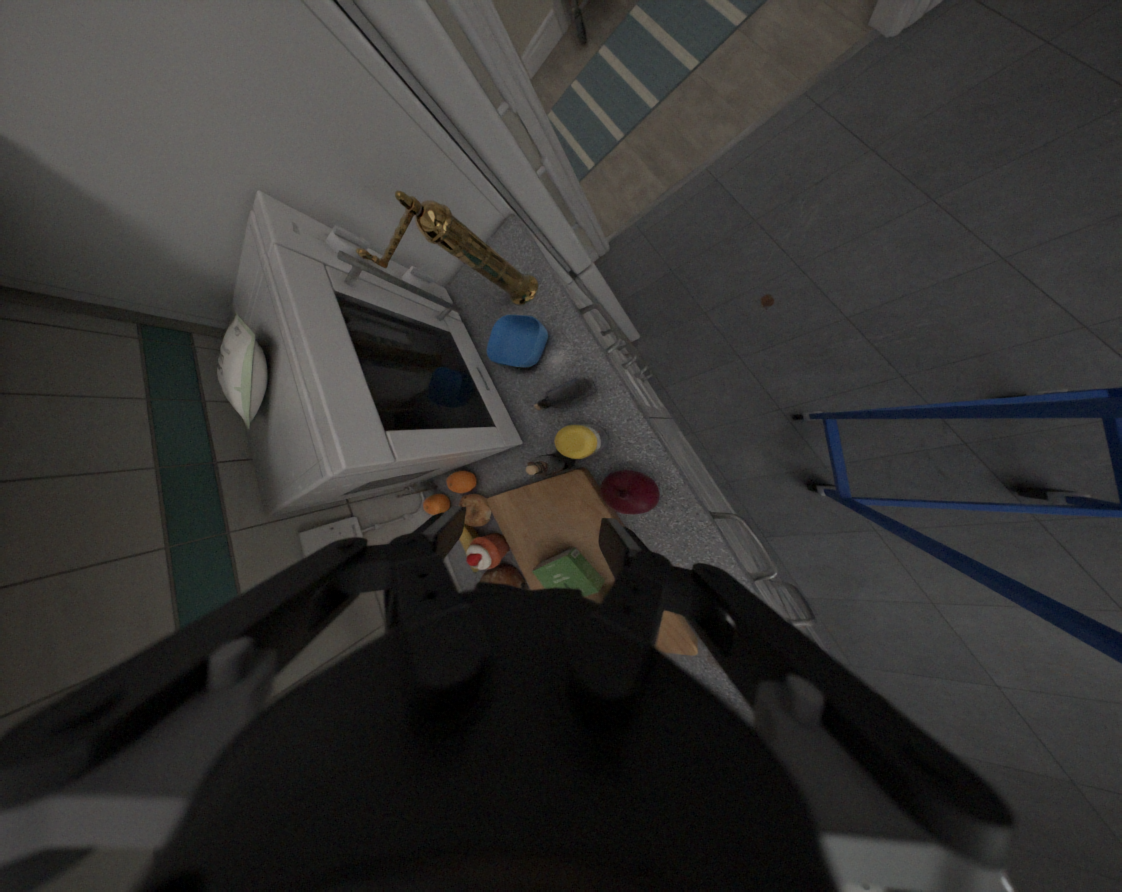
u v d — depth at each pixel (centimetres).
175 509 34.6
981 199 66.8
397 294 37.3
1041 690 67.3
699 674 31.2
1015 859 71.5
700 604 8.0
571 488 36.6
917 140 71.5
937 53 68.7
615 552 10.7
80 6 18.2
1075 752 65.4
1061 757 66.5
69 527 28.7
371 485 37.0
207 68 21.9
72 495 29.8
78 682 25.2
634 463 33.6
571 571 34.4
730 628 7.8
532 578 42.0
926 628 77.1
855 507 64.6
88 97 21.6
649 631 5.2
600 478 36.3
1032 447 65.5
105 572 28.9
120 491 32.2
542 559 40.5
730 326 97.5
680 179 102.7
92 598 27.7
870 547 82.0
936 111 69.5
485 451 37.0
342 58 23.3
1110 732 62.7
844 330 81.6
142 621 29.0
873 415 52.2
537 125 68.5
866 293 78.6
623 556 9.8
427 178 33.9
